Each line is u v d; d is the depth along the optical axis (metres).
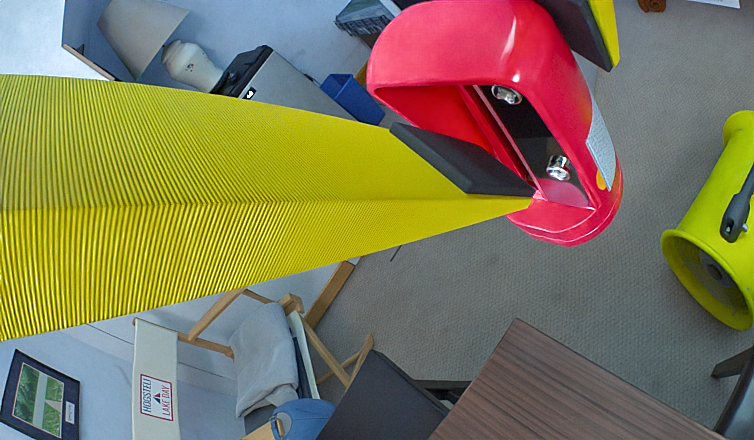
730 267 0.517
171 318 1.441
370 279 1.758
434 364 1.349
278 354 1.108
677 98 1.103
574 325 1.082
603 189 0.084
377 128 0.063
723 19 0.996
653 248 0.999
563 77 0.055
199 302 1.493
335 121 0.055
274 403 1.050
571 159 0.069
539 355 0.311
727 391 0.630
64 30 0.927
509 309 1.264
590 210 0.090
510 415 0.300
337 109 1.902
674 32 1.187
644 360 0.872
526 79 0.051
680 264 0.810
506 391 0.315
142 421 0.917
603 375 0.263
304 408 0.846
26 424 0.644
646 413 0.221
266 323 1.173
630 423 0.226
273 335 1.157
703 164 0.955
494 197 0.063
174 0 1.811
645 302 0.949
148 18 1.425
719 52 0.993
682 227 0.686
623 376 0.896
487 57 0.054
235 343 1.287
